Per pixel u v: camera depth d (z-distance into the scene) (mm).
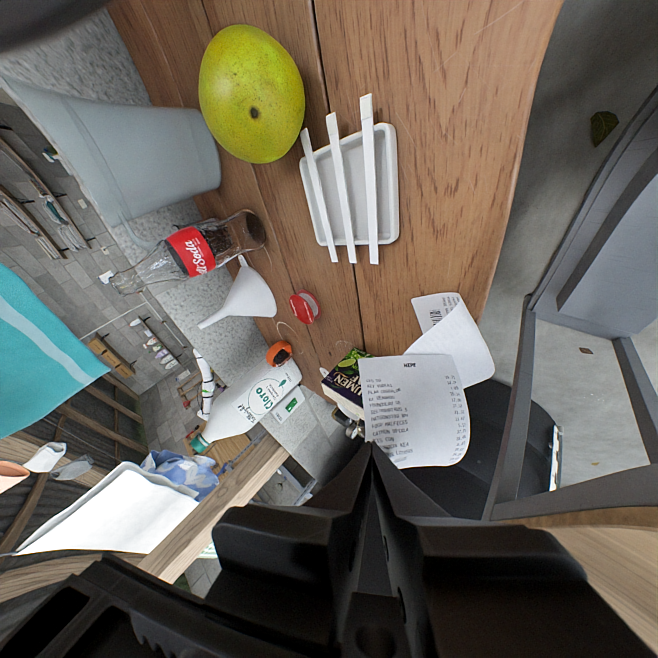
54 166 1830
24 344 465
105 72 199
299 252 223
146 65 189
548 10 52
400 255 149
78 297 2391
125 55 206
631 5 311
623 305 401
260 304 336
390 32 75
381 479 71
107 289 2655
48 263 2034
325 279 223
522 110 68
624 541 114
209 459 1135
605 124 380
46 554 856
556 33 354
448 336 133
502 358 946
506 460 336
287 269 263
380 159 115
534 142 477
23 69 167
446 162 98
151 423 2747
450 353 140
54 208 1836
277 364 414
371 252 150
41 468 539
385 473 74
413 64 79
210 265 207
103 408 2375
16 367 456
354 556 53
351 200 144
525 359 497
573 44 351
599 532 124
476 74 69
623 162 334
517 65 61
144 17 151
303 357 415
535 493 667
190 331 405
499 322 861
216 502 638
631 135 318
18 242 1787
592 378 709
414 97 87
